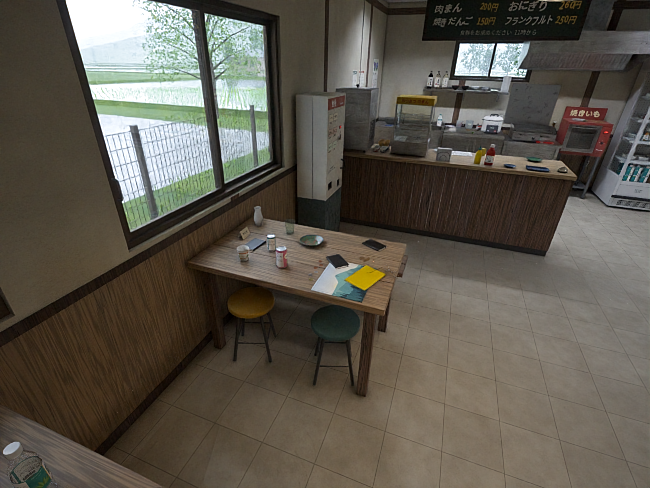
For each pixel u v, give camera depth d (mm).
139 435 1803
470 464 1706
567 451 1774
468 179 3527
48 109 1204
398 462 1707
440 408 1982
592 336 2545
